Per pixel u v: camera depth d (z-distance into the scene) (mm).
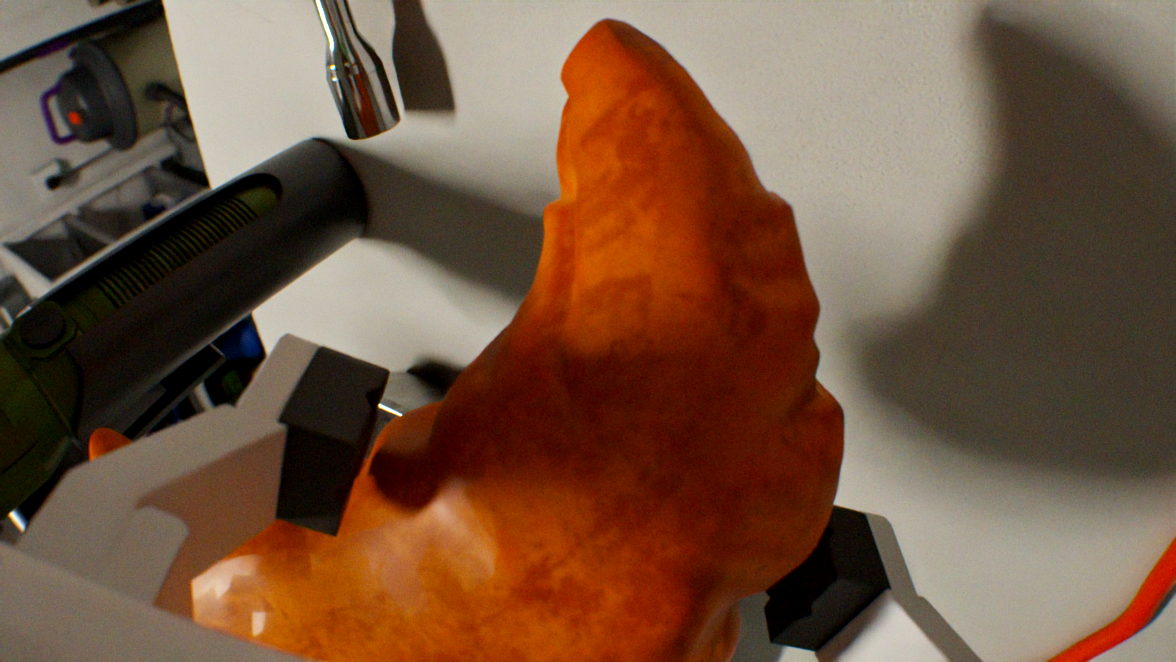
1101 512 147
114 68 1368
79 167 1613
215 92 219
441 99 173
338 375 82
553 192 174
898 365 154
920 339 147
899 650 87
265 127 216
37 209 1574
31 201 1549
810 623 95
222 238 173
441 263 211
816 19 119
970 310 137
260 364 2176
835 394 168
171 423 1955
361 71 158
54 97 1507
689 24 131
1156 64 93
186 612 61
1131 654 166
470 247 201
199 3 196
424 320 233
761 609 239
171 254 163
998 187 120
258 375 76
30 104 1449
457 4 154
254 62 200
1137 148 102
